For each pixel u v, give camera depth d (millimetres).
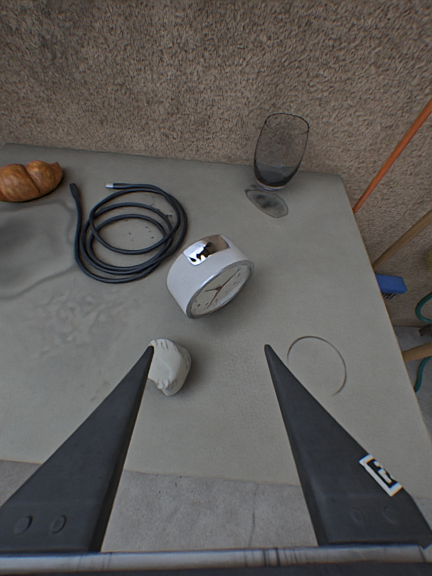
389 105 388
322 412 120
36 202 403
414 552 78
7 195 372
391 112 396
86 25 335
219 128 440
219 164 489
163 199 423
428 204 545
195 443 235
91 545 79
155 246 352
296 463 108
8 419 237
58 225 378
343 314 320
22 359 268
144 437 235
